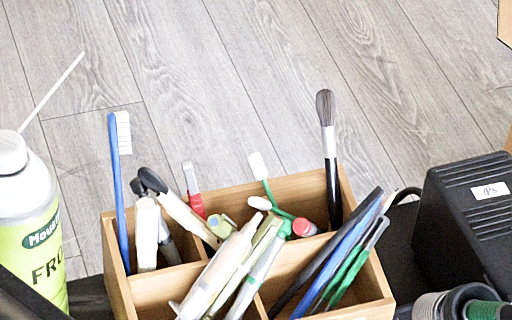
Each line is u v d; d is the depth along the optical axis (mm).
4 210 794
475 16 2420
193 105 2192
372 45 2339
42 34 2303
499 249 886
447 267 941
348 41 2344
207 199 932
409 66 2303
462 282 921
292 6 2408
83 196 2023
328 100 926
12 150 782
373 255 924
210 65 2271
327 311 921
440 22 2401
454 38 2369
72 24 2329
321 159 2116
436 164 2125
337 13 2401
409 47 2342
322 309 959
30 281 845
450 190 924
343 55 2314
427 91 2256
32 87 2200
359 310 896
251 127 2162
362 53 2321
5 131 793
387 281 991
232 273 888
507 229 900
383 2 2434
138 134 2132
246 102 2206
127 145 892
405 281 992
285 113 2192
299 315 919
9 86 2198
